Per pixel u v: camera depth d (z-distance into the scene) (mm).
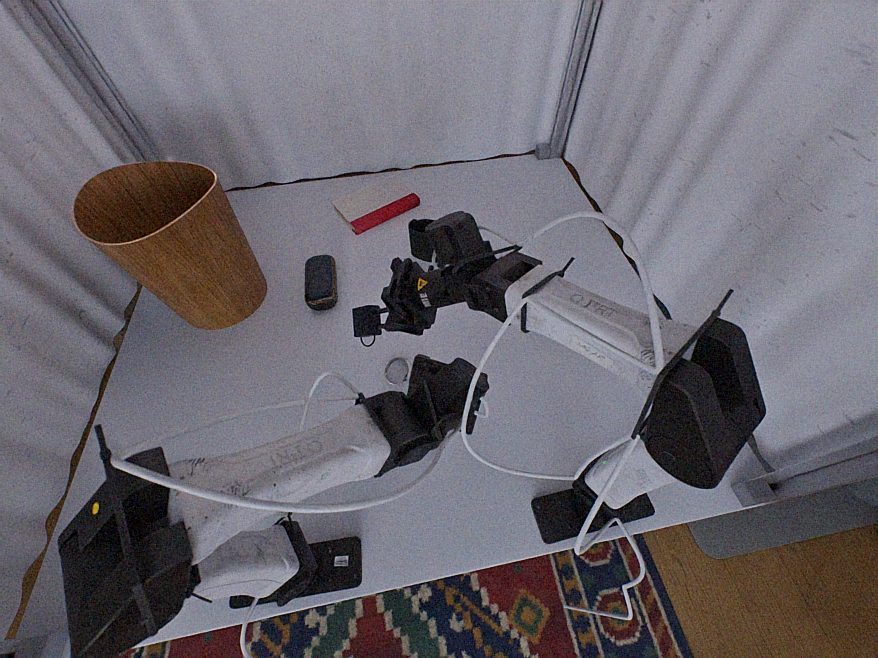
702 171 721
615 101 955
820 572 1244
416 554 616
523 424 739
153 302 932
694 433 300
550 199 1140
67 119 835
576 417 745
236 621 570
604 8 936
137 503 275
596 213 358
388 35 943
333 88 1026
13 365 633
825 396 581
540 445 715
